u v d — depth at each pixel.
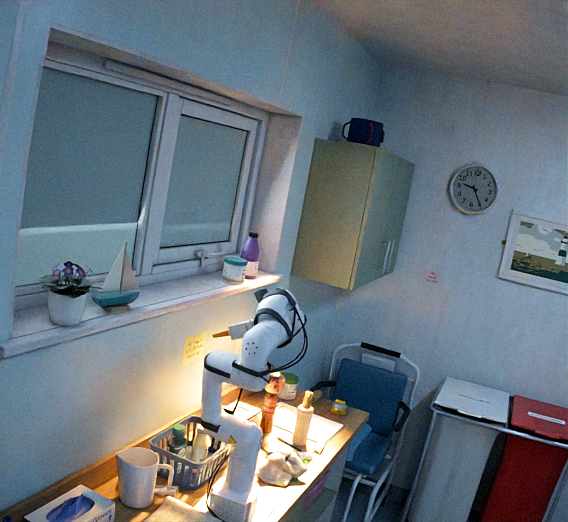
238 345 2.255
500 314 3.024
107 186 1.607
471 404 2.707
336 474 2.507
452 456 2.719
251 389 1.422
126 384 1.603
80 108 1.427
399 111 3.152
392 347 3.282
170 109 1.743
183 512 1.448
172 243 2.002
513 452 2.597
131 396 1.639
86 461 1.489
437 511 2.770
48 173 1.381
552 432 2.475
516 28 1.904
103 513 1.330
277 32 1.941
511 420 2.577
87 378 1.431
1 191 1.048
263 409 2.092
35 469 1.296
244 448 1.485
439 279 3.145
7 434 1.188
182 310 1.806
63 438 1.380
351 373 3.251
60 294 1.277
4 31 0.948
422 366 3.220
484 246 3.031
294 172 2.372
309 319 2.995
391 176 2.668
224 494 1.494
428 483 2.769
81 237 1.555
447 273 3.124
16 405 1.202
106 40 1.209
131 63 1.474
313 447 2.044
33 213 1.365
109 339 1.487
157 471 1.650
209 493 1.532
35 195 1.357
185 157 1.949
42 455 1.313
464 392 2.867
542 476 2.534
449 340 3.148
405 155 3.162
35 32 1.017
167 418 1.863
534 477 2.552
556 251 2.868
